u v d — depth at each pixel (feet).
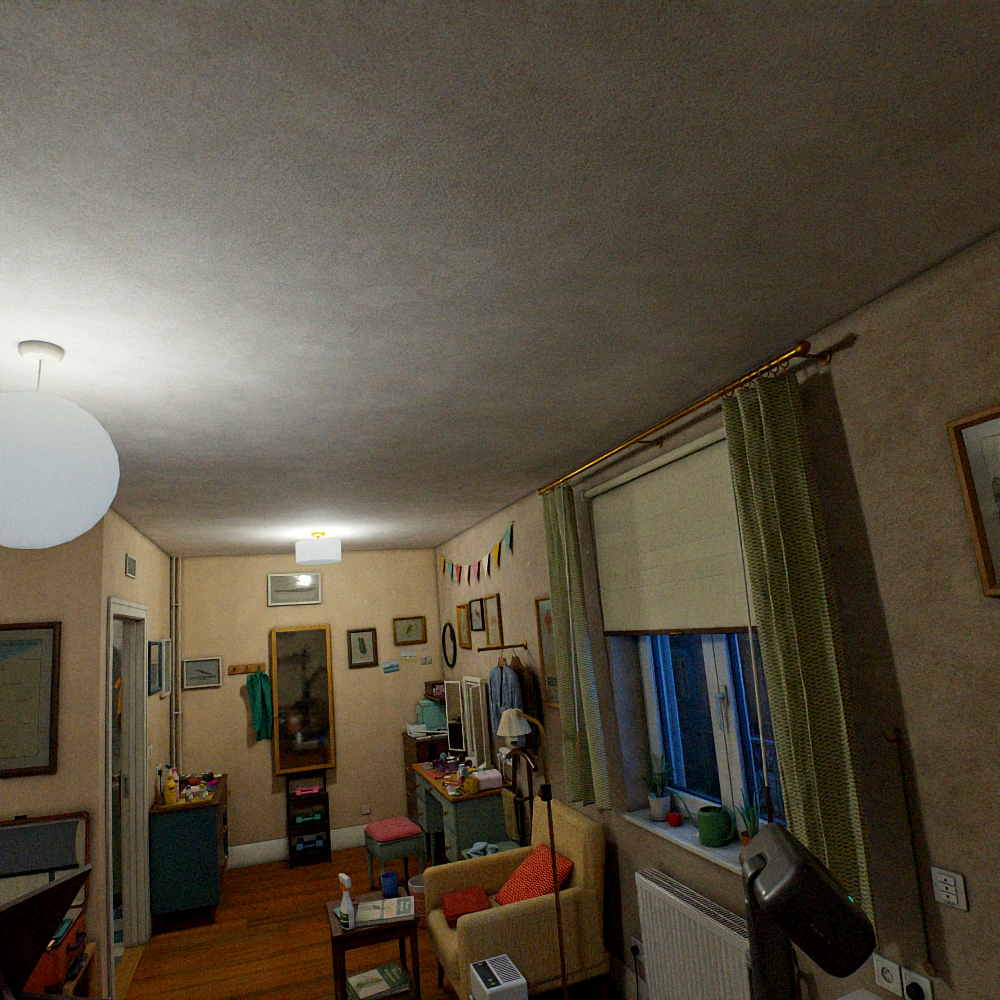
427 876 10.356
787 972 2.033
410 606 19.488
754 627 6.741
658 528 8.495
